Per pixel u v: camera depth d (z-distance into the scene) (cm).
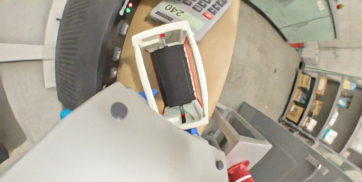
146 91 6.2
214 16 10.7
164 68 8.4
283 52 68.9
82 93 11.2
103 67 10.3
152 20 12.5
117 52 11.6
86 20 7.2
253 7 54.3
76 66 9.7
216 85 15.9
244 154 27.6
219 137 111.5
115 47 11.3
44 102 9.1
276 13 35.2
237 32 71.2
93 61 9.6
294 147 18.9
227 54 14.1
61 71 9.7
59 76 10.0
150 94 6.3
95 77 10.4
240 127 86.6
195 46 5.1
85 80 10.5
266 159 36.6
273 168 26.5
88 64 9.7
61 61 9.0
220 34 13.0
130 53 14.3
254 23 63.6
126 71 15.3
